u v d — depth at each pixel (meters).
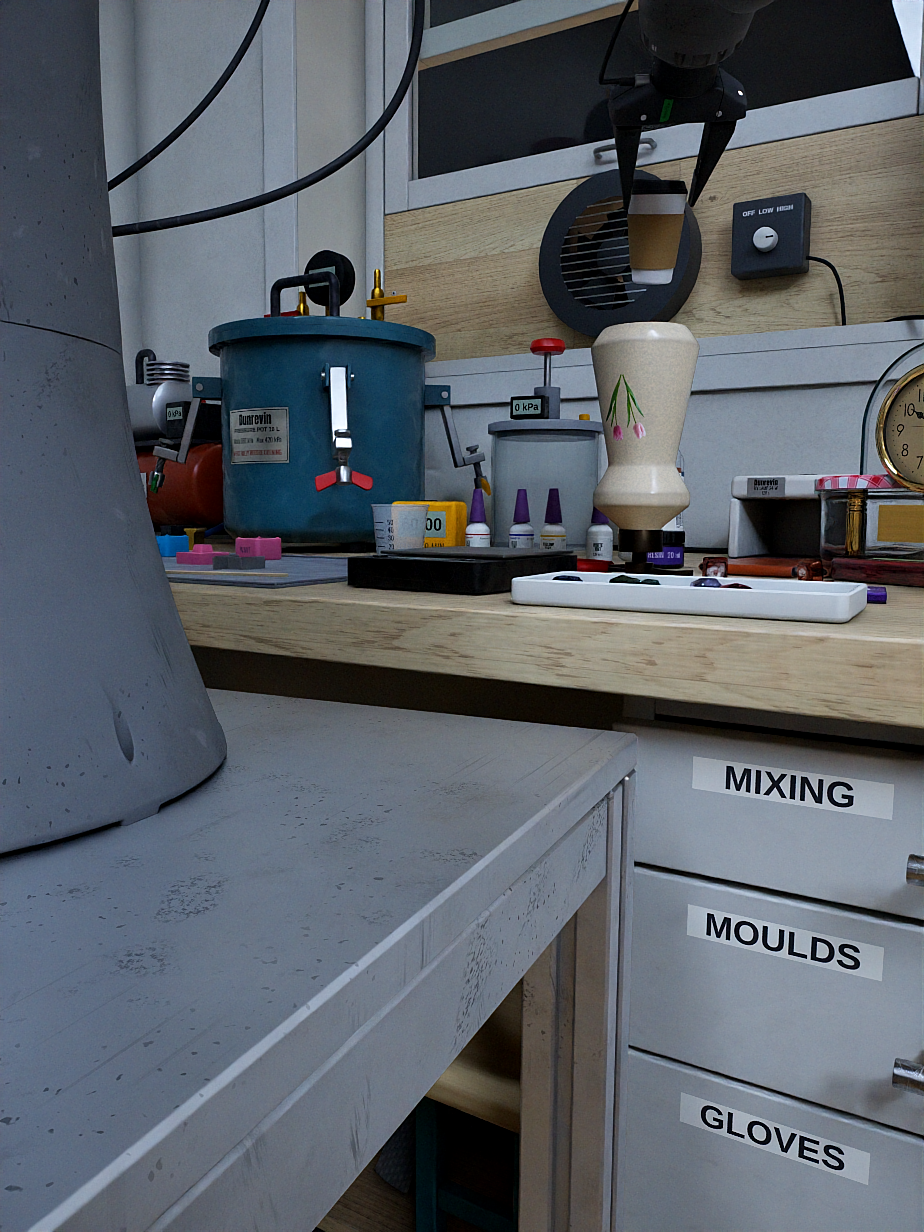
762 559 0.821
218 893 0.249
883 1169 0.432
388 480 1.076
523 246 1.408
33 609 0.291
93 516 0.318
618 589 0.476
